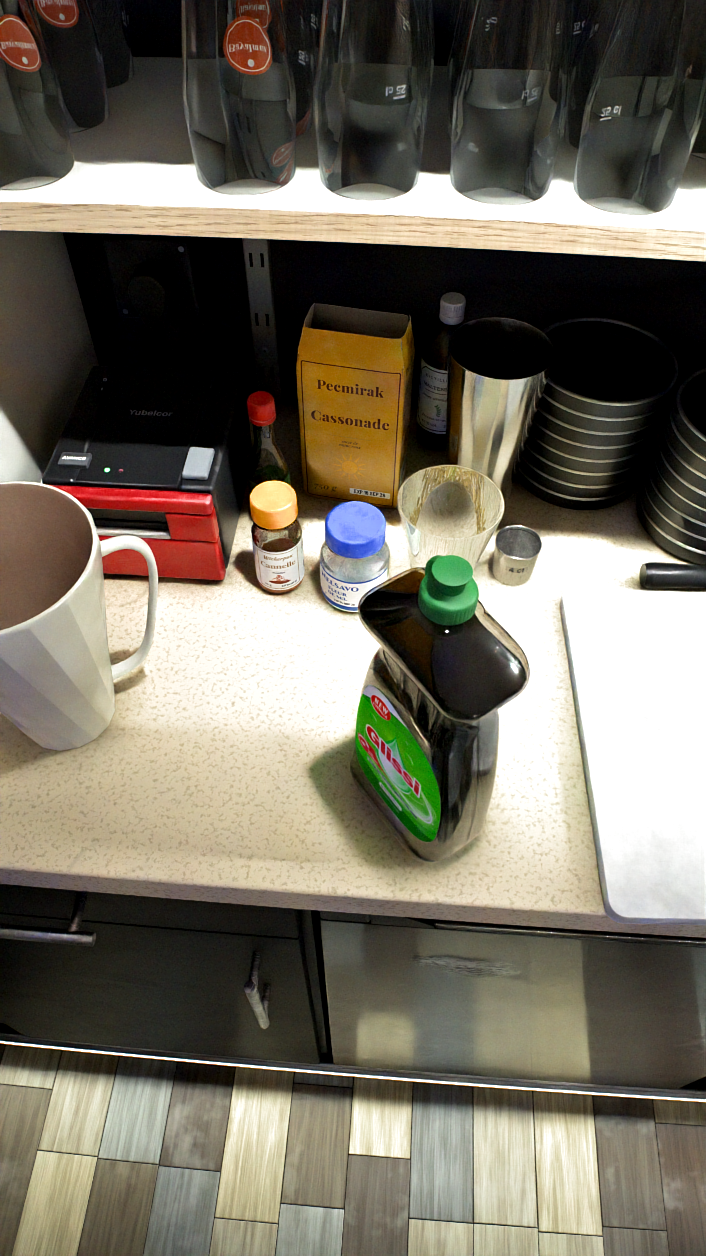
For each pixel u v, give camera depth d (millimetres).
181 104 583
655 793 622
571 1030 988
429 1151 1361
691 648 705
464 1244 1283
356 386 713
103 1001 1070
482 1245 1282
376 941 747
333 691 694
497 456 744
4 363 684
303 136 550
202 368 895
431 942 737
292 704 686
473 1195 1325
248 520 814
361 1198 1320
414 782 534
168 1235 1286
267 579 739
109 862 602
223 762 652
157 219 499
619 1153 1359
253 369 892
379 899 590
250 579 768
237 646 721
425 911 603
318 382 718
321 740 665
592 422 731
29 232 711
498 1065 1213
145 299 756
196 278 768
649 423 743
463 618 426
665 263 761
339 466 791
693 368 848
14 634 492
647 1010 885
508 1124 1386
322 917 703
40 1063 1436
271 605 749
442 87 605
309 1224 1298
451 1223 1300
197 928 767
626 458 769
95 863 601
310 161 526
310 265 790
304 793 637
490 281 790
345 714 680
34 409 748
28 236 709
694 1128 1381
